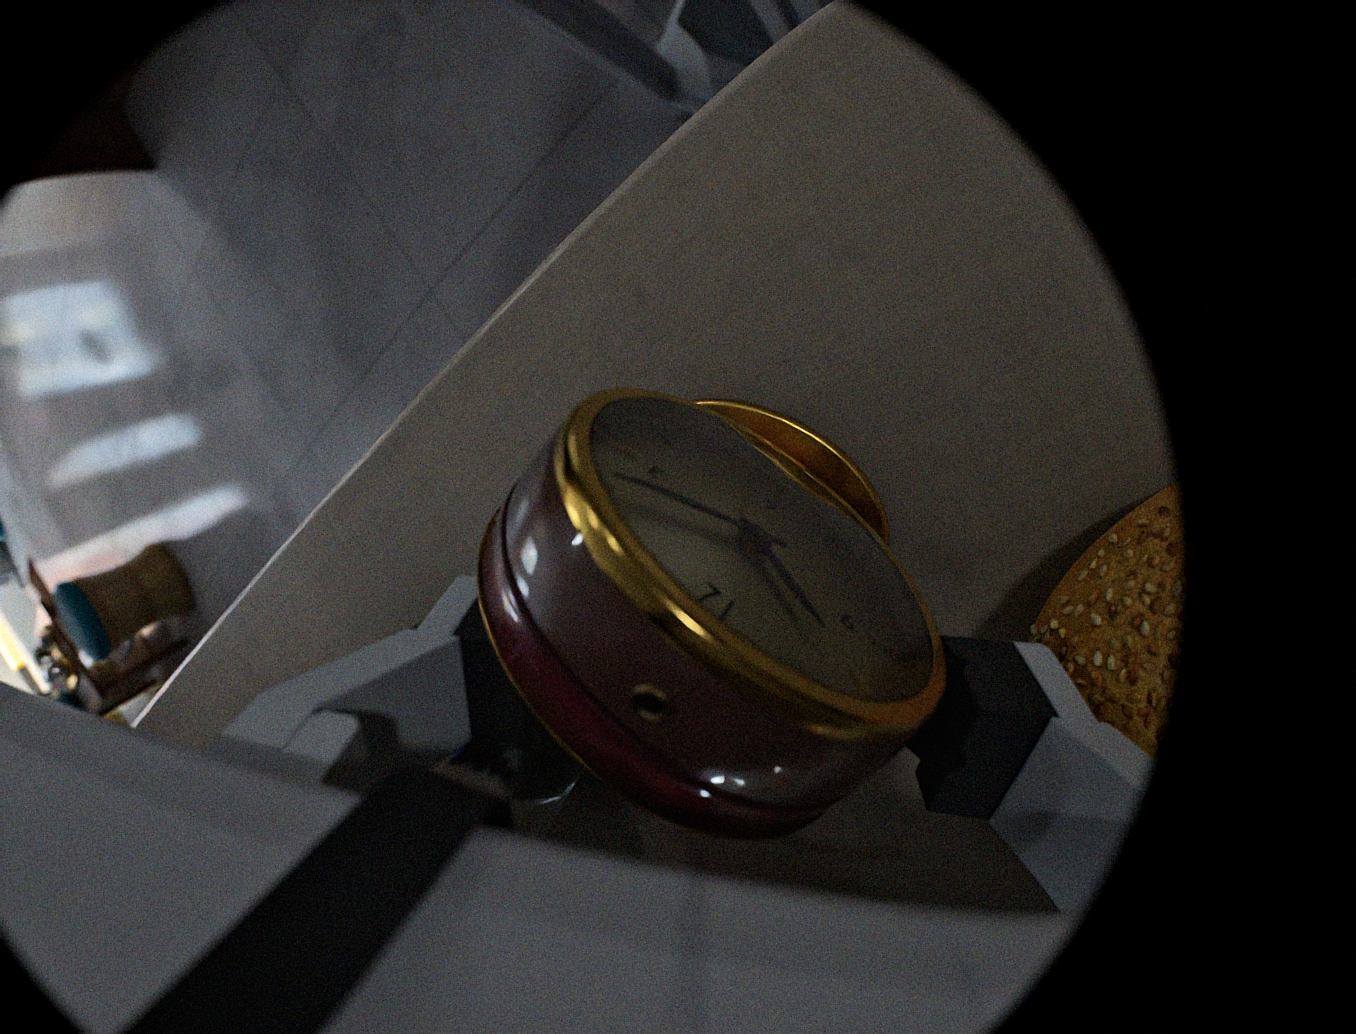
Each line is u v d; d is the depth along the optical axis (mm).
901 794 113
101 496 2394
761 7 202
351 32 936
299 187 1151
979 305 74
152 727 382
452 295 1083
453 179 978
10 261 2057
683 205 89
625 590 51
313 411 1424
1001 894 109
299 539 184
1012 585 87
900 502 91
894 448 88
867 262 79
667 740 53
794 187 80
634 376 105
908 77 65
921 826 113
